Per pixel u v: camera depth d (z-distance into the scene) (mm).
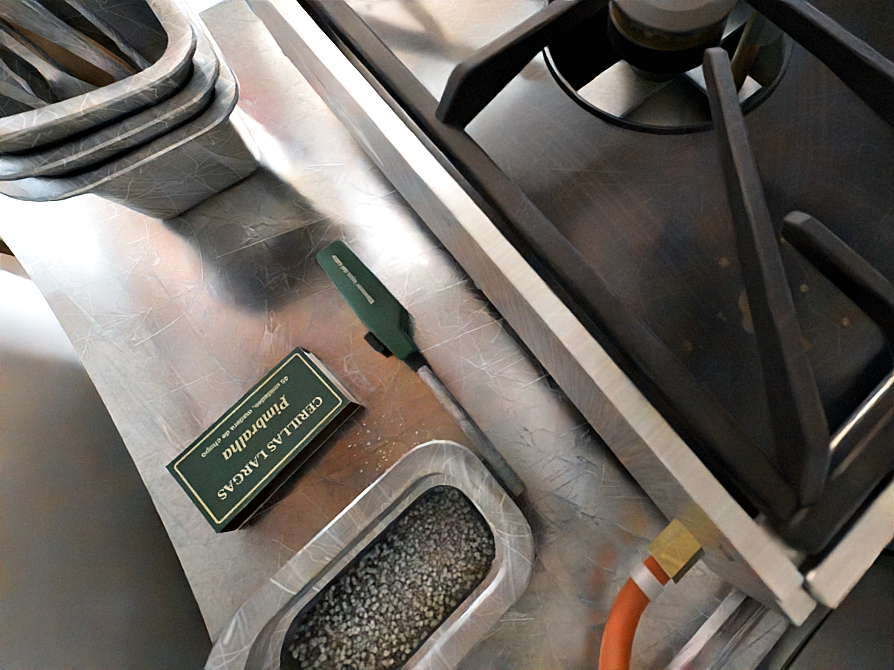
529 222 248
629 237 301
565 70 468
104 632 468
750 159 234
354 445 405
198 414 415
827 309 284
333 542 323
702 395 216
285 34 361
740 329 280
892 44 355
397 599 338
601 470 397
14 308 626
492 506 330
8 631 433
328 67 293
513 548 321
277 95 536
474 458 341
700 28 314
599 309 231
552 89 343
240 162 473
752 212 224
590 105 333
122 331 441
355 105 293
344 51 356
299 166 503
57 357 616
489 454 389
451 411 401
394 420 412
